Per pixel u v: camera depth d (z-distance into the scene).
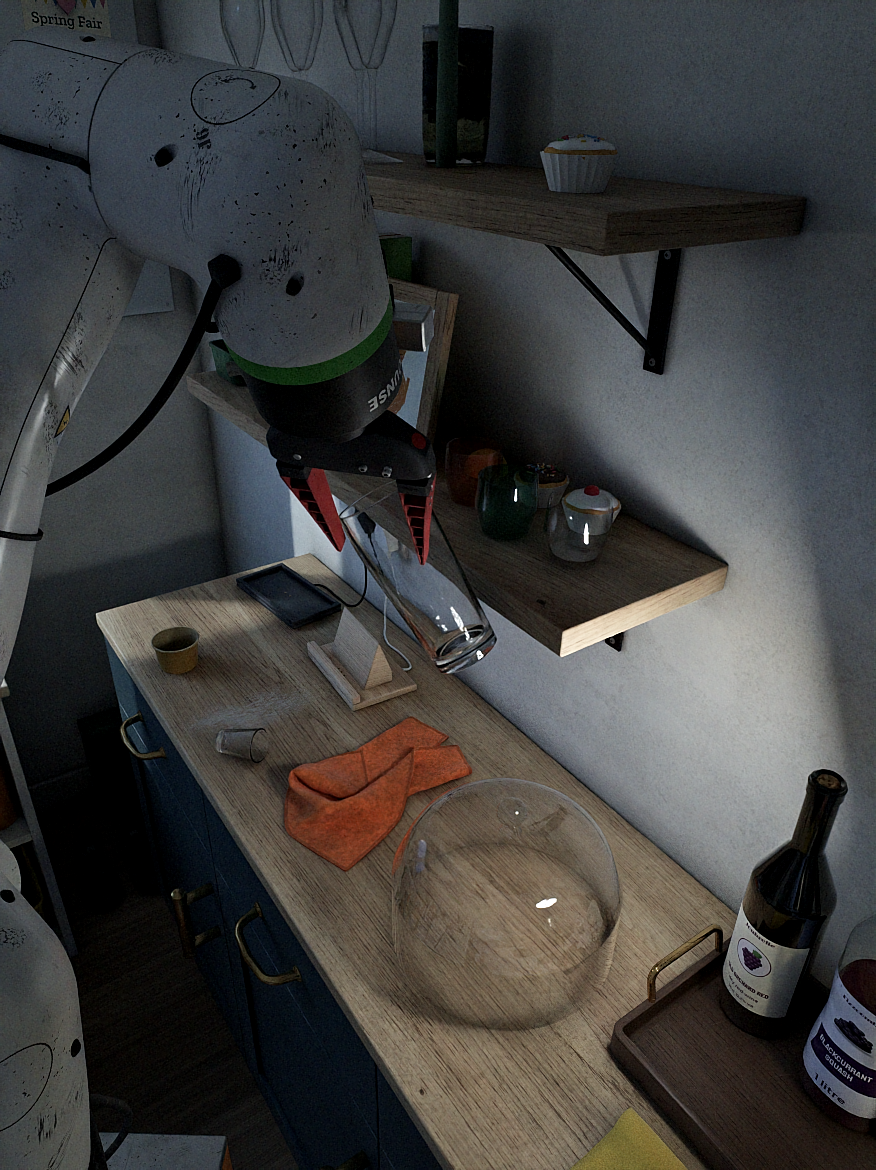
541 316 0.961
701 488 0.839
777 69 0.663
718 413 0.798
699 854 0.991
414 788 1.111
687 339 0.804
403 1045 0.820
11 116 0.433
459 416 1.147
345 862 1.011
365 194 0.435
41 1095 0.391
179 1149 0.902
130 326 1.808
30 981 0.378
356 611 1.505
